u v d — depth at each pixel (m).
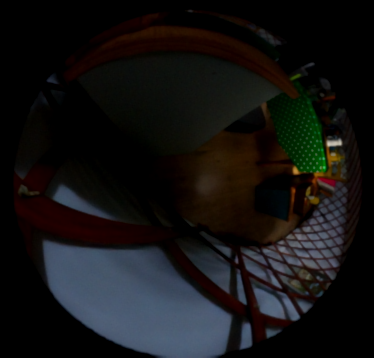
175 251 0.234
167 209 0.701
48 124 0.074
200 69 0.095
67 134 0.185
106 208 0.216
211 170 0.896
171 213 0.695
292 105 0.370
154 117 0.229
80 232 0.068
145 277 0.135
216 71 0.097
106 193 0.267
